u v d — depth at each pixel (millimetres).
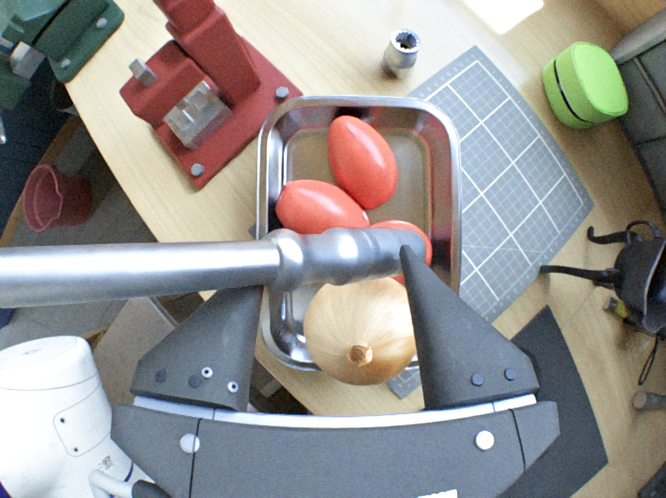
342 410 279
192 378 83
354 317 179
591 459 275
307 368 234
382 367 179
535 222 261
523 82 256
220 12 144
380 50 259
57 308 1225
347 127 215
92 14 235
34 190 986
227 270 93
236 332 100
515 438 65
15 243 1215
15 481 121
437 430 70
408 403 278
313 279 120
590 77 196
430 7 254
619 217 261
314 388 279
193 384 82
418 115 231
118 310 1212
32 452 151
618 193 259
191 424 70
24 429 156
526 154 257
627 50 179
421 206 262
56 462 171
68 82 263
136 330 422
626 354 270
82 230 1196
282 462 65
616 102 196
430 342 98
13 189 1025
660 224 258
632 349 269
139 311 419
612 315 267
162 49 160
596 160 258
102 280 66
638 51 161
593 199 261
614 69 193
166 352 90
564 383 269
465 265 265
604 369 271
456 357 90
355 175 217
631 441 278
